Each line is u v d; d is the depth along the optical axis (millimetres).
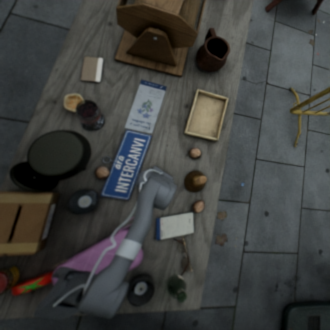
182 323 1694
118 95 1198
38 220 892
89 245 1023
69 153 944
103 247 940
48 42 1790
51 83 1107
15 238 859
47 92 1094
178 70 1318
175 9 1024
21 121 1627
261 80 2382
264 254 2007
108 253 942
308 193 2284
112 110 1173
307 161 2361
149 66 1267
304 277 2085
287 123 2377
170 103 1281
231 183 2042
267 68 2440
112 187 1094
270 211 2110
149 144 1198
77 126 1106
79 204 1019
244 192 2065
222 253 1892
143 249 1090
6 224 859
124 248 643
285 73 2506
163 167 1197
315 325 2004
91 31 1221
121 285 627
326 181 2387
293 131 2381
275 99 2390
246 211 2034
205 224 1208
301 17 2768
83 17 1222
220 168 1299
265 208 2099
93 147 1110
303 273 2090
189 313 1722
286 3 2734
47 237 978
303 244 2150
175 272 1114
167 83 1300
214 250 1876
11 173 892
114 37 1255
